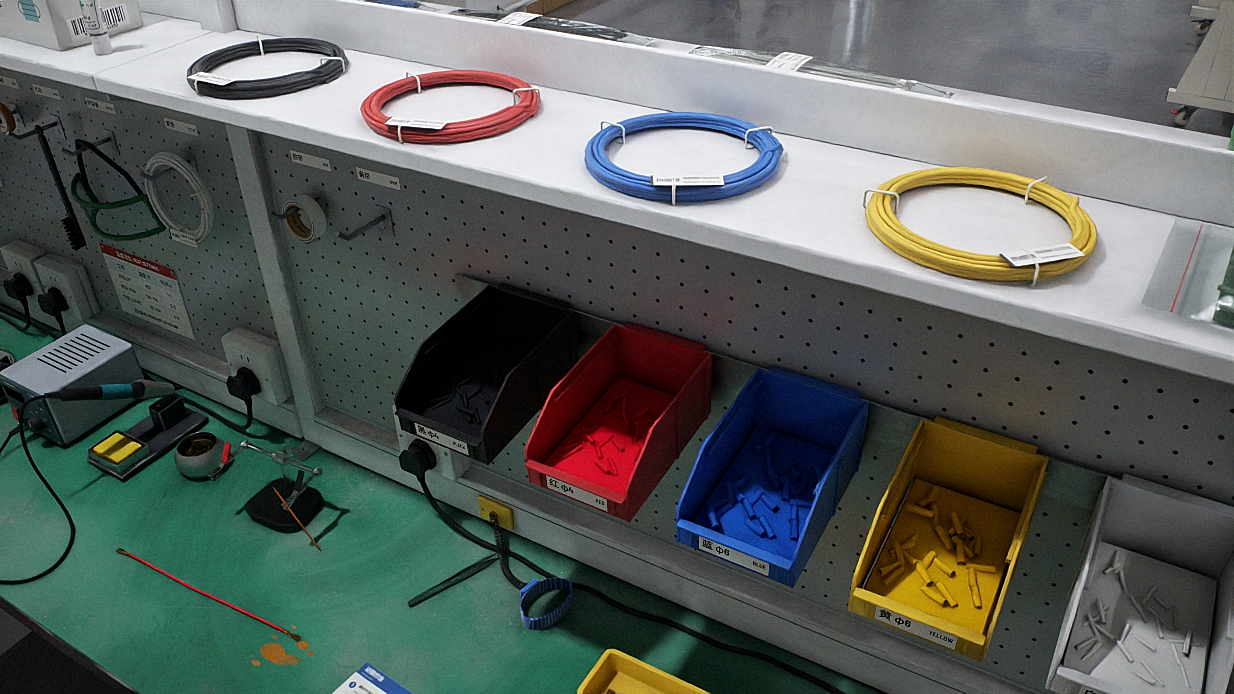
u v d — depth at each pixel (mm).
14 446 1364
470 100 844
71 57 974
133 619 1107
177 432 1368
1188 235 628
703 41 5370
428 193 1006
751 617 1057
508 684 1032
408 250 1067
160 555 1190
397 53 936
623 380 968
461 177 742
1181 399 708
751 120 779
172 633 1090
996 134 685
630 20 5718
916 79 4835
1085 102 4565
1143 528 761
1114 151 650
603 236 914
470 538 1198
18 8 995
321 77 881
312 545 1202
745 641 1074
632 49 802
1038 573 853
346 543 1204
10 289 1517
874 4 5945
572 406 909
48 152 1307
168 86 893
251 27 1022
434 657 1062
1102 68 4962
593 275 946
